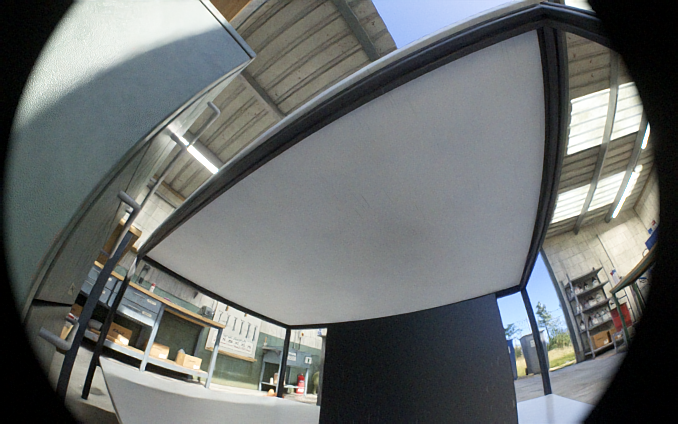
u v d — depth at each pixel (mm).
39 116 80
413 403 269
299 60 2065
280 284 998
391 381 313
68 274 157
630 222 2487
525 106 313
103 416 397
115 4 137
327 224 628
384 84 314
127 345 1838
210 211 628
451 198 515
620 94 1323
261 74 2147
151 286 2456
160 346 2096
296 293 1070
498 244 652
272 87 2270
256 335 3732
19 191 65
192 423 368
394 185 502
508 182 455
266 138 433
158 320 1989
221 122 2541
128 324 2057
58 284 125
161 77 197
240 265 888
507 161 412
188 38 244
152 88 184
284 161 475
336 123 400
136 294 1872
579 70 1451
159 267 1016
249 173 465
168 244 833
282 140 399
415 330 348
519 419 380
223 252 817
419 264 769
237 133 2698
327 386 365
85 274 345
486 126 362
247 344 3492
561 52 200
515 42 237
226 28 329
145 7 179
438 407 245
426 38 270
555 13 148
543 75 258
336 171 486
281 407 915
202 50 265
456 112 353
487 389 222
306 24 1780
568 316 2797
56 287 121
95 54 124
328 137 424
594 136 1974
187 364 2153
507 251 683
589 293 2671
